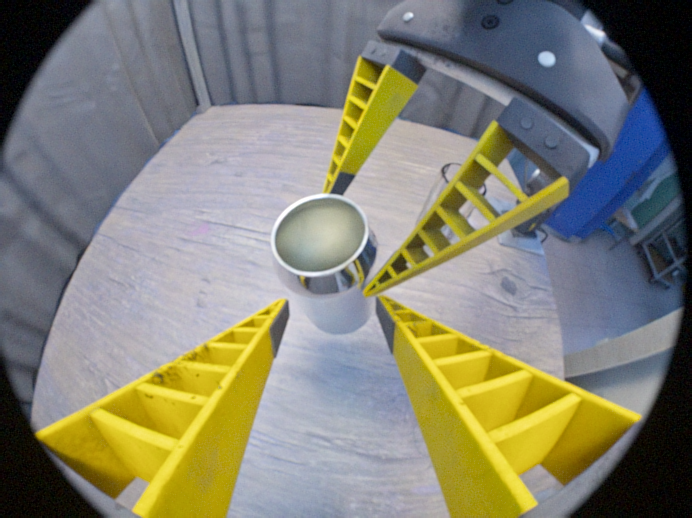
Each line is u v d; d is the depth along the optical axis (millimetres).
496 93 64
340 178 147
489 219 69
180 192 469
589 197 1057
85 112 276
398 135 617
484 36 52
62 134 243
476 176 81
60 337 261
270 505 195
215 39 499
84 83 234
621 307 1178
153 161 537
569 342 1060
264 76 620
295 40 505
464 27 57
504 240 430
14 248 178
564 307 1197
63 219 296
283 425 262
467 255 416
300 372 303
